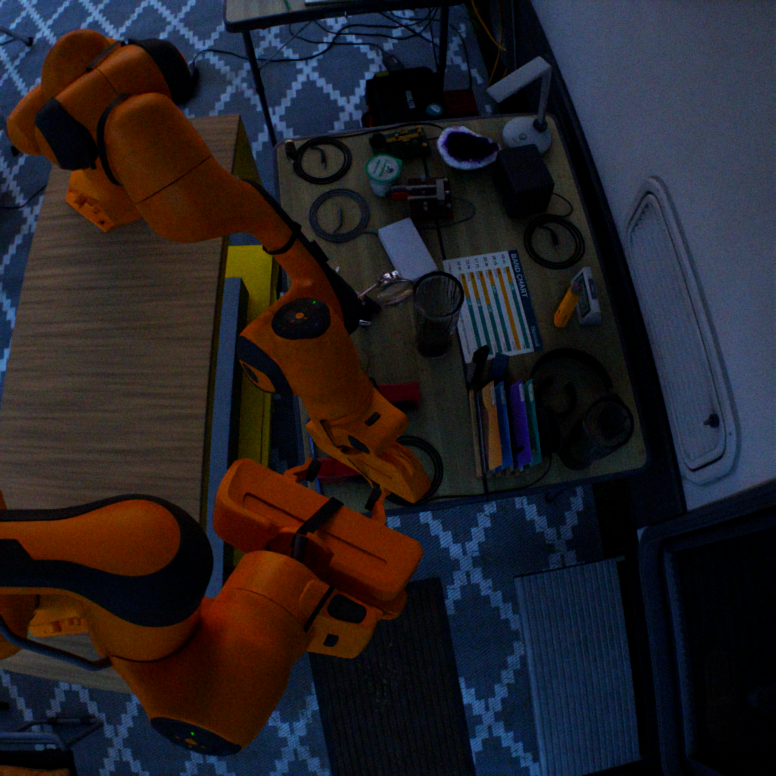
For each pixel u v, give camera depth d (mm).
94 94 723
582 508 1821
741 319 878
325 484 1173
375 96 1689
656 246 1107
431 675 1689
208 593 1535
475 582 1770
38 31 2513
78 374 1209
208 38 2412
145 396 1192
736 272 871
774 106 683
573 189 1345
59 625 1016
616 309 1259
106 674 1035
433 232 1319
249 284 1892
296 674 1704
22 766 1232
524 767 1598
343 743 1634
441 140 1349
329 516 624
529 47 1588
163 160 711
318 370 787
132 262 1279
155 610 419
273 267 1919
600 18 1146
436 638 1722
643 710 1630
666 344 1137
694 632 1305
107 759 1615
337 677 1694
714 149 862
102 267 1278
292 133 2238
